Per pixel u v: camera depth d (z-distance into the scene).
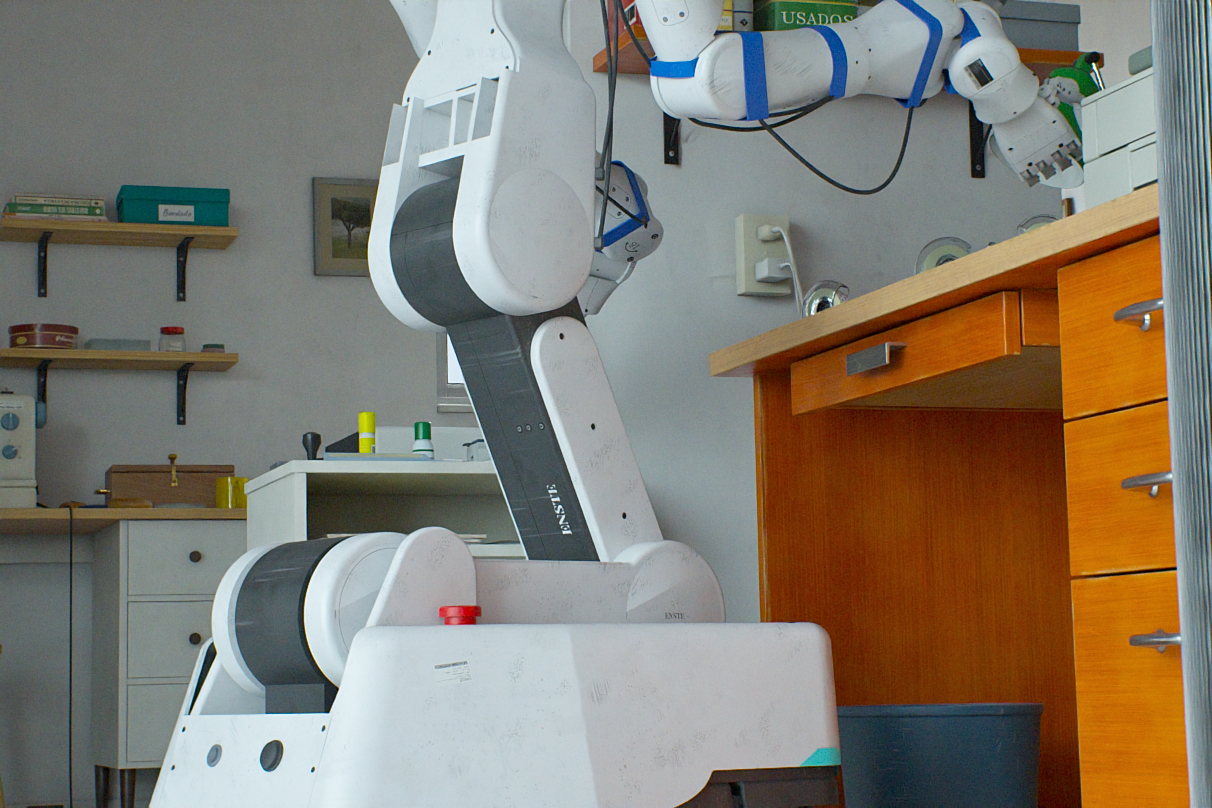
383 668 2.268
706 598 2.620
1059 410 3.145
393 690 2.262
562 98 2.561
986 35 2.725
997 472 3.267
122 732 5.713
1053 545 3.279
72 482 6.312
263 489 3.465
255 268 6.519
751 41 2.546
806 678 2.460
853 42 2.648
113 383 6.372
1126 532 2.260
